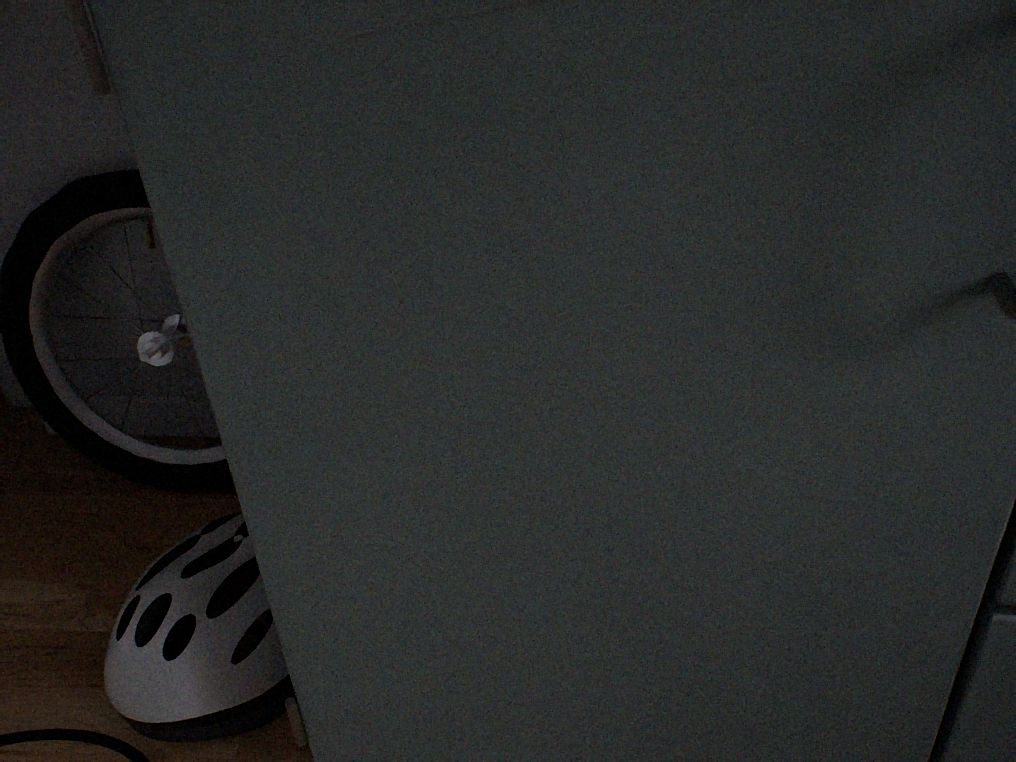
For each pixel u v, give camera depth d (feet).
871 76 1.350
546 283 1.591
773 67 1.354
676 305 1.593
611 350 1.657
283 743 2.985
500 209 1.520
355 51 1.396
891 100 1.367
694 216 1.496
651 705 2.224
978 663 2.034
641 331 1.629
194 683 2.837
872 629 2.004
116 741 2.991
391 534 1.975
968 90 1.350
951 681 2.074
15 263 3.607
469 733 2.355
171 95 1.462
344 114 1.453
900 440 1.713
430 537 1.969
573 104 1.410
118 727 3.069
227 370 1.762
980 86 1.346
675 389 1.693
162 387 4.159
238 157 1.511
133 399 4.178
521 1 1.333
